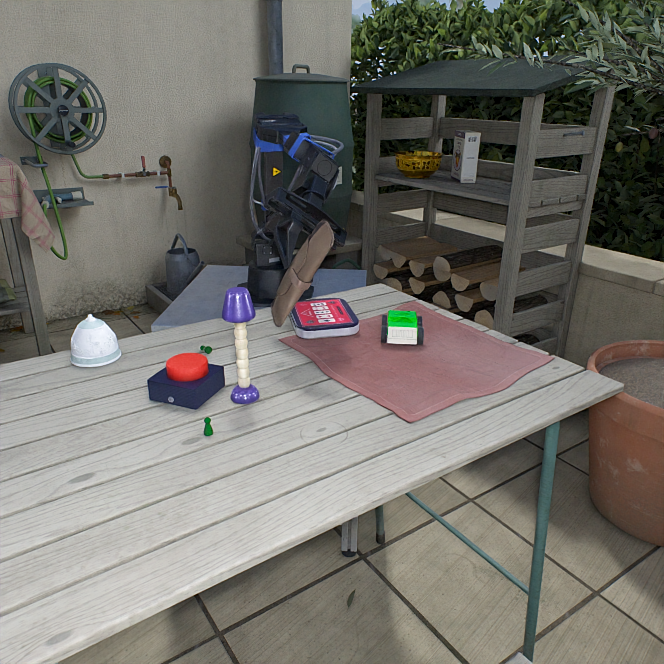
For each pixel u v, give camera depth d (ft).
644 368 5.607
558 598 4.676
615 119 7.849
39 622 1.632
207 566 1.817
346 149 9.540
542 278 6.856
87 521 1.999
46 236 7.563
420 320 3.484
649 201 7.761
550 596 4.691
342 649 4.221
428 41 10.494
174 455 2.355
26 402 2.731
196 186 10.555
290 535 1.944
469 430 2.553
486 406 2.747
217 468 2.276
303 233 9.744
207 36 9.833
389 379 2.977
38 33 8.508
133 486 2.171
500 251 7.732
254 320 3.713
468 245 8.483
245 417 2.627
